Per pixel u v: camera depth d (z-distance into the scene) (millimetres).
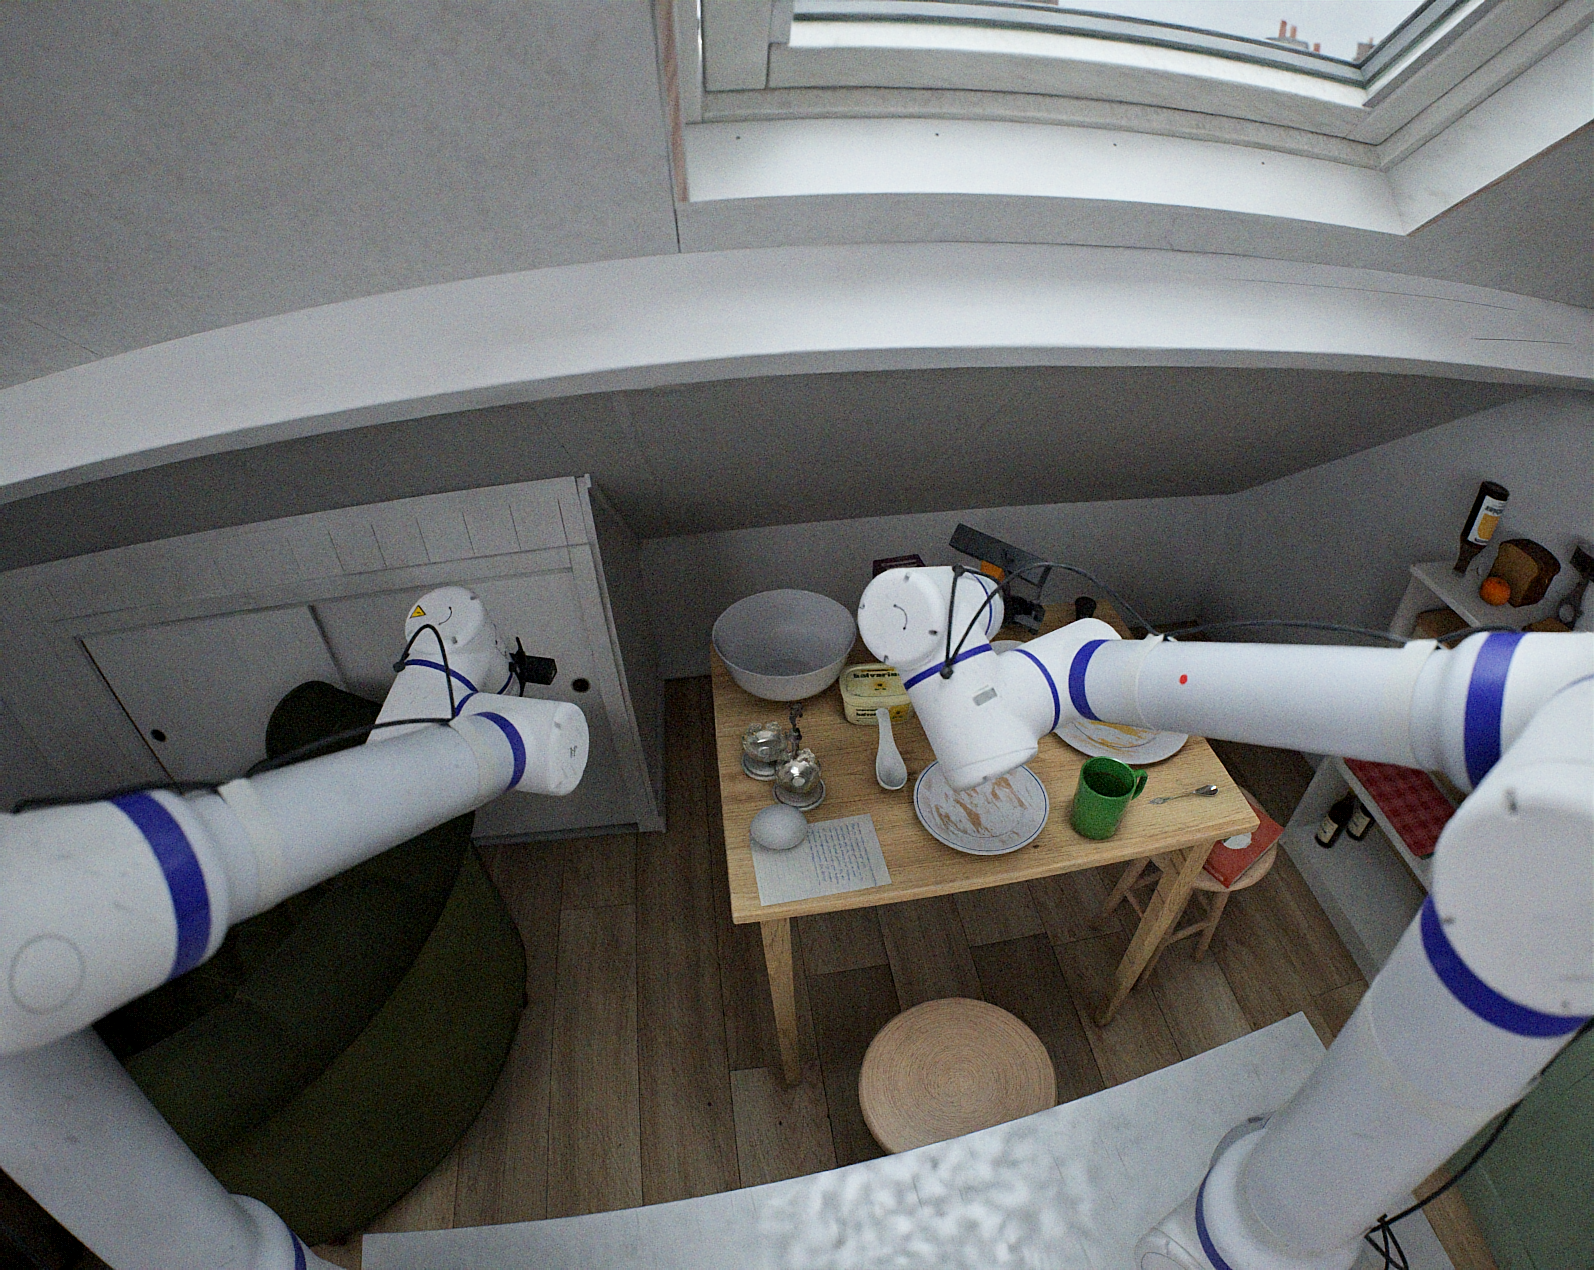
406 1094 1101
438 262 609
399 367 642
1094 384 1182
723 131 588
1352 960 1651
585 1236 813
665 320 669
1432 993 341
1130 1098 940
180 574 1375
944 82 585
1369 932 1635
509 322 654
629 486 1561
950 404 1241
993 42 547
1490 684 403
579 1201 1311
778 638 1425
